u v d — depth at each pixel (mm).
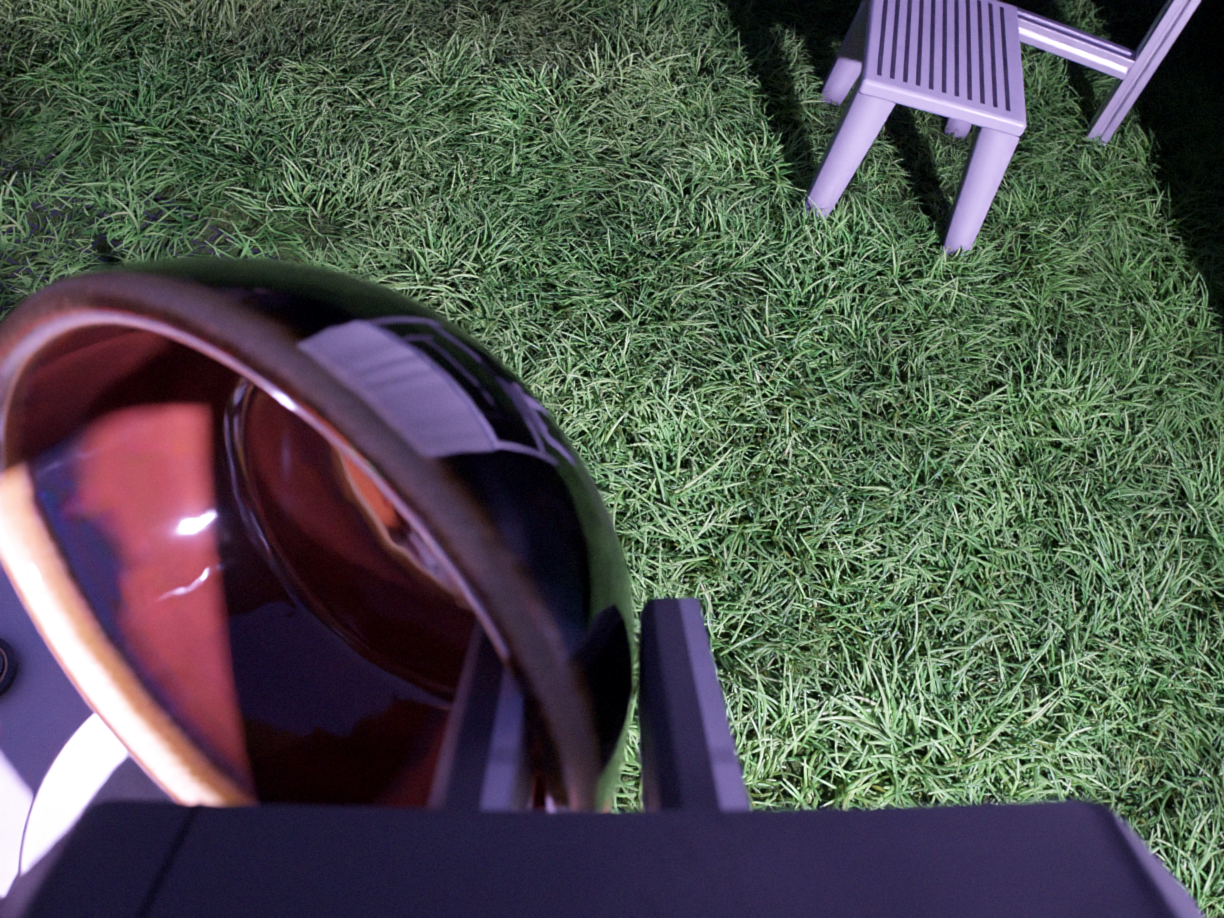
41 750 402
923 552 1274
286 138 1609
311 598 204
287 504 192
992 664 1211
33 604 171
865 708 1160
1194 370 1529
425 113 1661
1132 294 1618
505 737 103
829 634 1221
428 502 102
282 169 1533
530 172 1609
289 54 1732
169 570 191
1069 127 1851
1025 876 69
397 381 109
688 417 1360
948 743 1142
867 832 74
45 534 170
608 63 1777
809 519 1291
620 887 69
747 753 1087
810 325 1494
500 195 1563
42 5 1704
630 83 1786
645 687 123
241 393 180
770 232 1599
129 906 65
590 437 1337
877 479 1336
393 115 1637
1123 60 1683
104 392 160
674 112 1742
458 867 70
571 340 1430
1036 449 1411
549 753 113
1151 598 1294
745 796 93
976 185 1502
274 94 1636
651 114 1696
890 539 1290
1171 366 1521
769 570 1246
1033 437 1421
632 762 1096
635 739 1107
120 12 1748
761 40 1889
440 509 103
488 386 125
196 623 194
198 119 1589
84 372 150
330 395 102
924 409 1435
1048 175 1757
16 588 170
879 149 1750
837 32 1935
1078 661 1206
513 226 1515
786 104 1782
